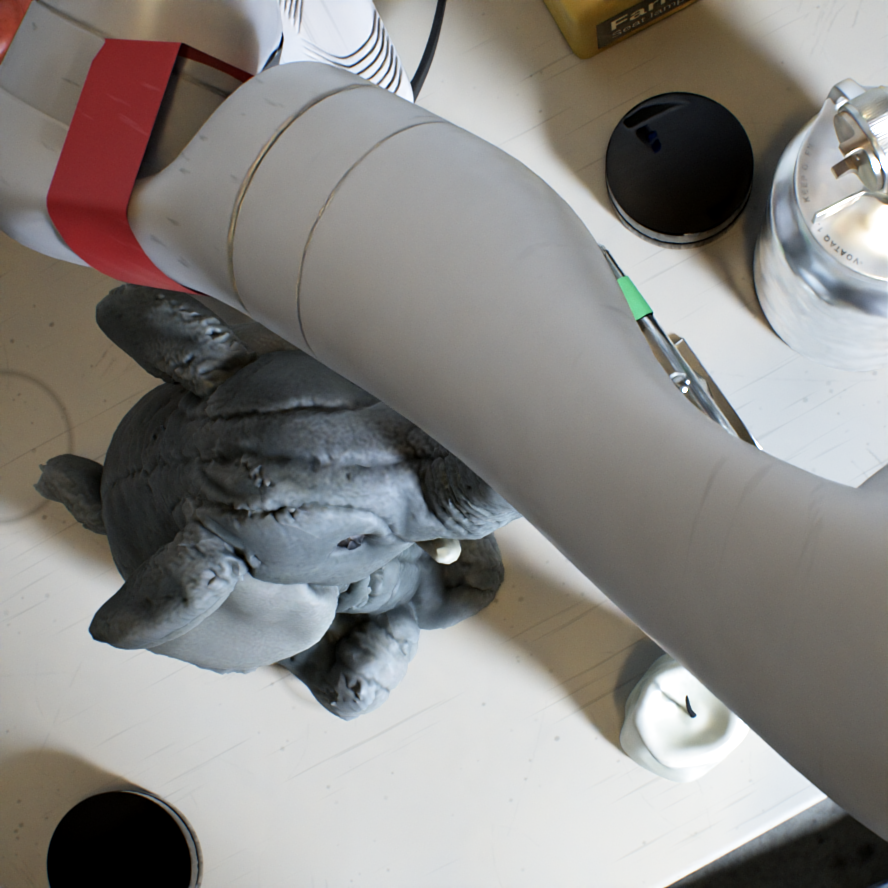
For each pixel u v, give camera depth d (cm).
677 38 103.5
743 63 103.1
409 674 100.0
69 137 58.4
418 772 99.3
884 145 75.9
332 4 76.6
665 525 45.4
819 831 185.1
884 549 41.3
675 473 45.0
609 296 49.7
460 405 50.1
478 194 51.5
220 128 55.4
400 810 99.1
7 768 100.9
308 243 53.0
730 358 101.0
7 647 101.8
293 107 54.7
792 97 102.6
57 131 59.0
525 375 48.2
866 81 102.5
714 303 101.5
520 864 98.3
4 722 101.3
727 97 102.9
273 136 54.4
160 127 59.6
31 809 100.6
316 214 52.9
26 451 103.2
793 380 100.6
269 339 84.8
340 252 52.3
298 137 54.0
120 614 83.5
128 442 91.5
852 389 100.3
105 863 97.2
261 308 55.3
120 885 97.0
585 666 99.4
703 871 185.4
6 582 102.3
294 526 80.3
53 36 59.2
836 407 100.2
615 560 47.3
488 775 99.0
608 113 103.3
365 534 82.4
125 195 56.6
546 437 47.8
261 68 62.2
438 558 82.2
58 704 101.2
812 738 44.3
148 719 100.7
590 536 47.7
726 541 44.1
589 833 98.3
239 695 100.6
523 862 98.3
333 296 52.6
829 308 89.7
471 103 103.9
